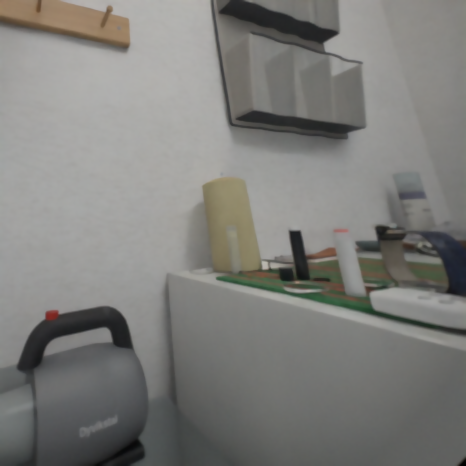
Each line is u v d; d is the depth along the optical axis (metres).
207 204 0.506
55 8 0.534
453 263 0.242
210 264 0.548
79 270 0.452
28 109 0.484
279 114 0.699
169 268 0.513
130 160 0.536
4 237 0.422
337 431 0.246
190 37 0.680
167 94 0.609
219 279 0.406
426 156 0.982
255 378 0.320
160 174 0.554
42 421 0.283
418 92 1.029
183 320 0.444
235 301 0.352
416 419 0.202
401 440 0.209
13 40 0.504
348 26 1.000
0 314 0.397
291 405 0.282
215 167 0.611
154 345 0.469
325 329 0.257
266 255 0.607
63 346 0.417
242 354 0.338
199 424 0.398
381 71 1.011
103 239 0.479
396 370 0.213
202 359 0.399
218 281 0.402
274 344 0.301
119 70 0.576
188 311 0.434
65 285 0.439
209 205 0.500
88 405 0.303
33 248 0.434
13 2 0.504
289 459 0.282
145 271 0.494
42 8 0.524
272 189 0.662
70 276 0.445
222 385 0.364
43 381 0.307
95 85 0.546
